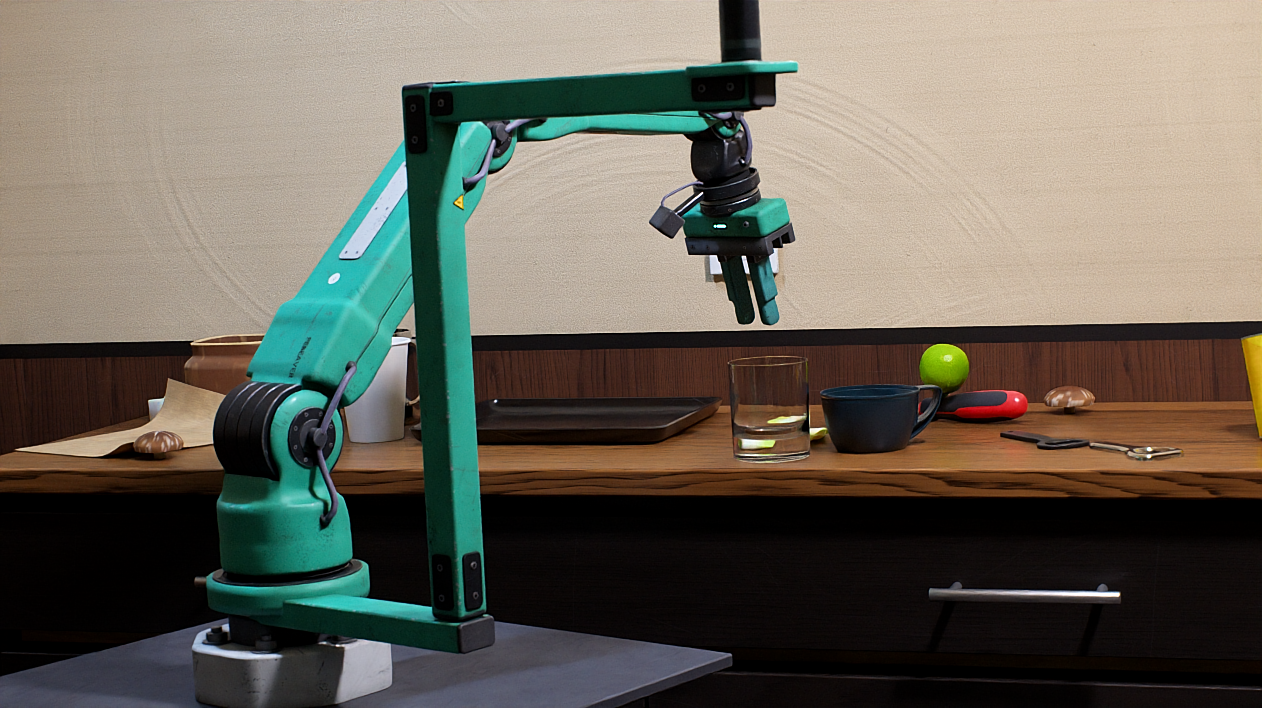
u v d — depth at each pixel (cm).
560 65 278.6
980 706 224.5
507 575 238.0
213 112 293.4
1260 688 216.3
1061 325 264.0
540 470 233.7
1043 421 250.0
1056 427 245.0
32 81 300.8
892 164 267.8
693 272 276.6
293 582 191.0
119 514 251.1
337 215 289.8
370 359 196.7
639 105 162.2
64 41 298.7
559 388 283.5
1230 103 255.5
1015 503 223.4
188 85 294.0
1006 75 262.6
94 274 301.3
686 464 231.6
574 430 248.1
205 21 292.3
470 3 281.2
